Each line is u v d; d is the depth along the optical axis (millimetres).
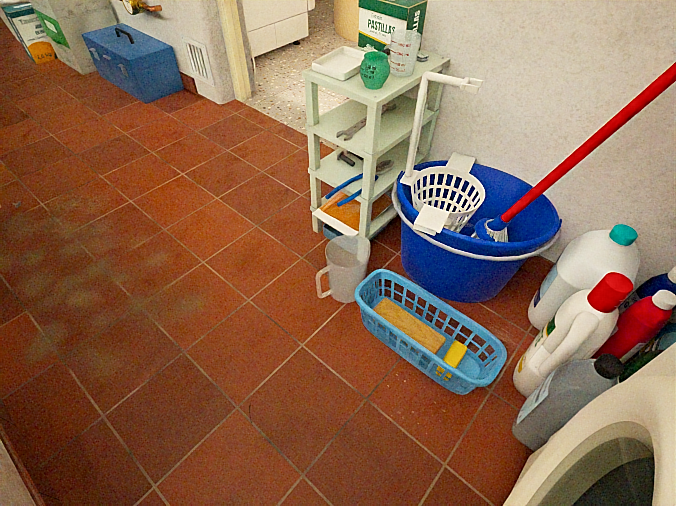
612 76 735
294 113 1689
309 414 839
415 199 918
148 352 931
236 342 952
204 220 1236
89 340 950
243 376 894
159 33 1731
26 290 1047
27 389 867
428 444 802
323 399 861
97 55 1771
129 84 1720
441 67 890
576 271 826
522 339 968
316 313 1010
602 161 829
